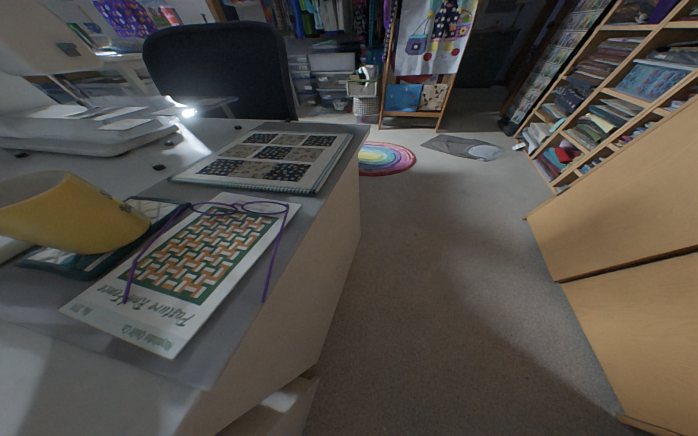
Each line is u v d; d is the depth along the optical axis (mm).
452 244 1003
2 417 130
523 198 1245
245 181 311
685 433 430
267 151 389
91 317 169
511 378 613
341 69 2488
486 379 614
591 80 1161
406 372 635
